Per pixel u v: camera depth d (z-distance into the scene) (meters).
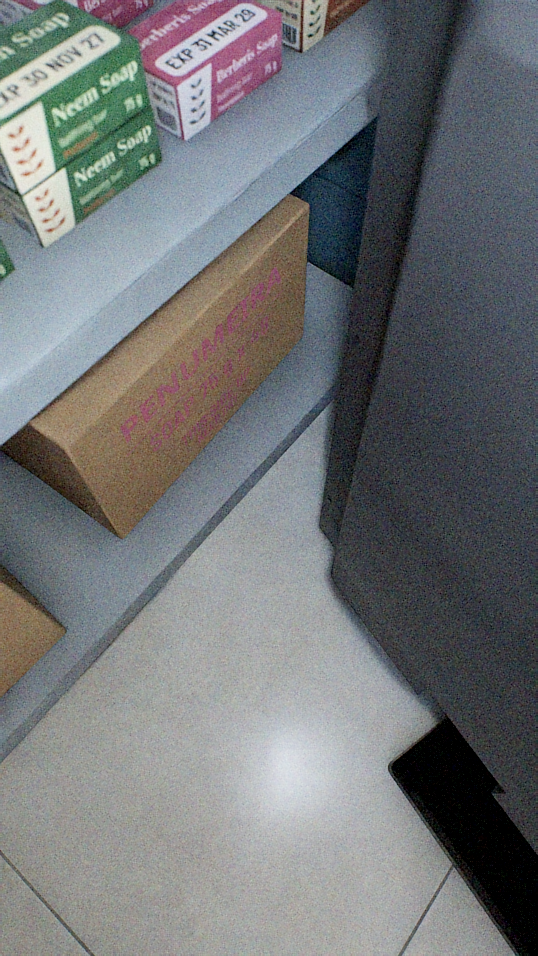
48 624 0.526
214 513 0.617
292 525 0.739
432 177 0.185
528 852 0.575
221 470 0.637
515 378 0.201
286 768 0.626
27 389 0.301
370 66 0.390
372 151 0.668
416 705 0.651
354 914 0.573
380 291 0.330
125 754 0.632
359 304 0.355
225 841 0.599
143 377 0.476
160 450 0.566
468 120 0.163
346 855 0.593
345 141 0.404
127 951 0.562
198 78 0.339
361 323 0.364
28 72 0.285
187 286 0.509
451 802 0.593
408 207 0.276
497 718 0.376
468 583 0.311
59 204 0.314
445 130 0.172
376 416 0.300
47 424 0.452
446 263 0.200
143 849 0.596
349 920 0.571
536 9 0.138
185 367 0.521
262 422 0.662
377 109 0.413
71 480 0.522
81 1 0.376
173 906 0.576
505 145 0.158
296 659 0.672
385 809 0.610
